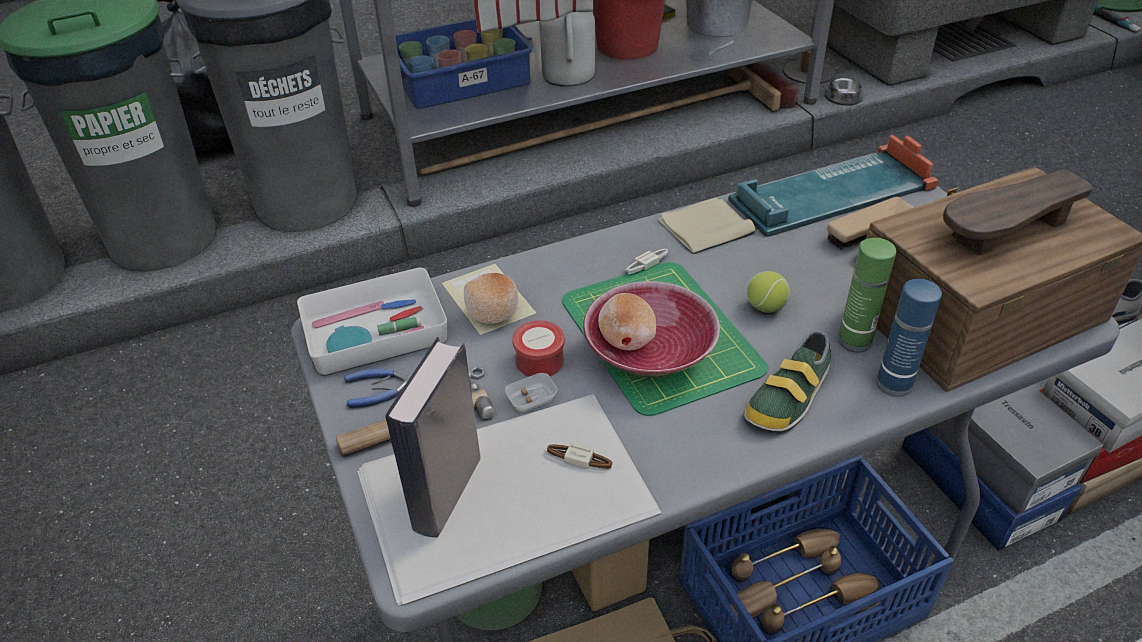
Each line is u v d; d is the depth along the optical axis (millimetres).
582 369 1355
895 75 3210
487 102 2760
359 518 1163
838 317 1427
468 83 2751
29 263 2400
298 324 1449
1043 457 1797
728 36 3066
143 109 2252
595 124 3012
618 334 1308
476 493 1184
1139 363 1874
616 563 1764
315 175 2554
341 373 1363
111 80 2160
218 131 2889
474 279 1423
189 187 2480
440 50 2820
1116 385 1830
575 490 1184
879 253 1254
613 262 1546
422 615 1067
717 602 1737
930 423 1295
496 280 1416
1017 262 1259
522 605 1795
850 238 1533
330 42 2432
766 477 1199
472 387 1312
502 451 1236
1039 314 1282
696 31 3092
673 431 1259
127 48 2144
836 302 1454
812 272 1512
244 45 2247
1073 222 1327
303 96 2390
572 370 1354
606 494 1177
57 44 2061
